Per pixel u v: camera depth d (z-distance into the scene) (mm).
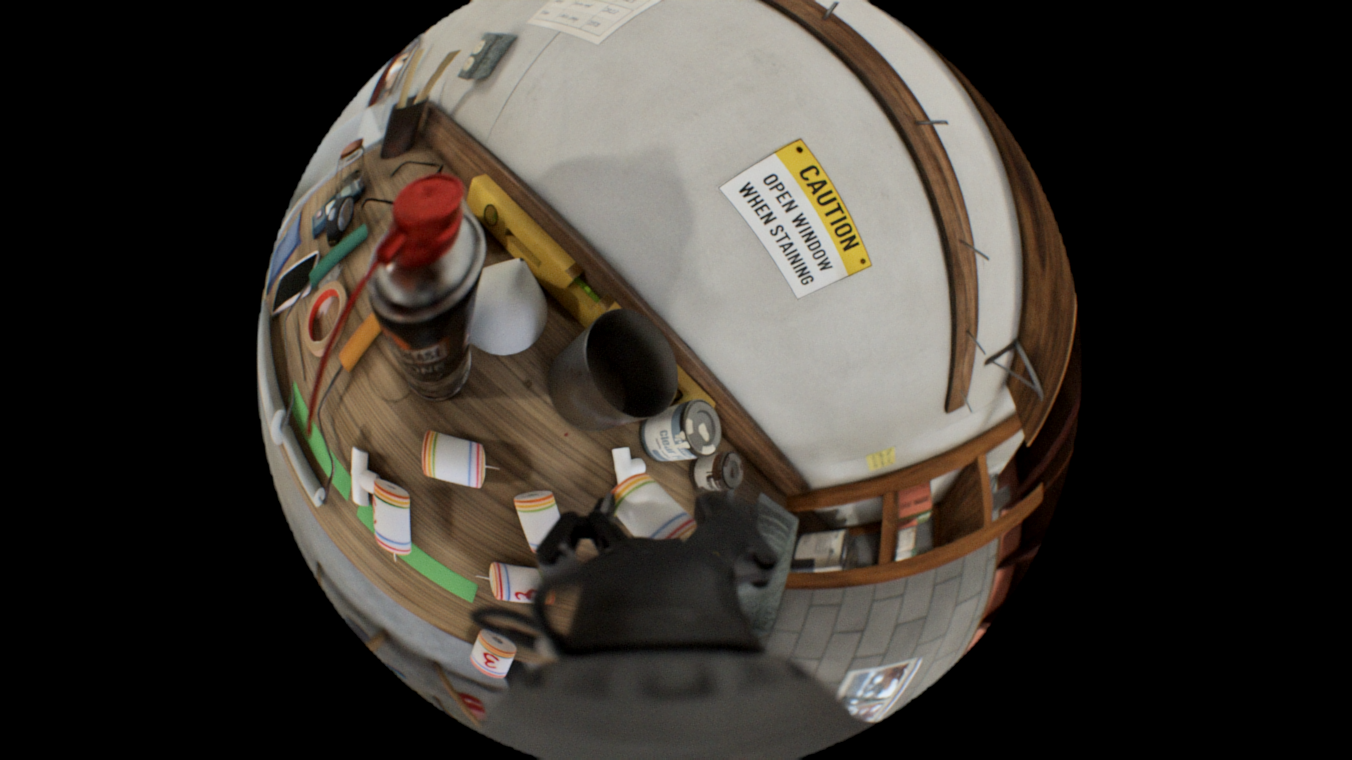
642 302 379
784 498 711
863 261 230
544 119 194
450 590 109
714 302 358
